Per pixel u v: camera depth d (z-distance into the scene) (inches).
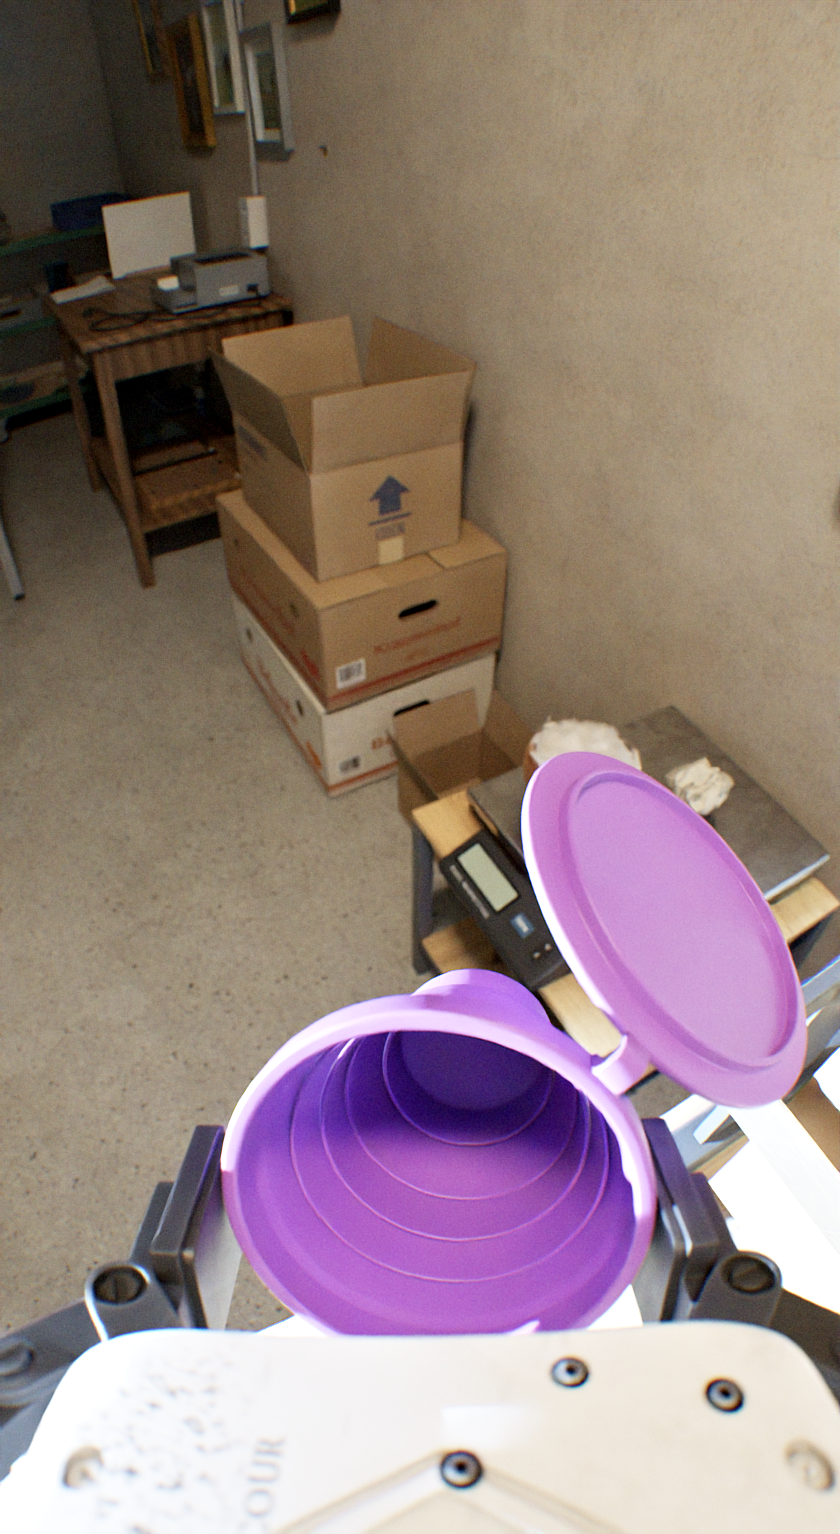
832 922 43.82
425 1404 3.21
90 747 74.93
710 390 37.82
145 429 109.27
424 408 51.32
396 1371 3.41
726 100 28.54
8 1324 40.52
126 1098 51.45
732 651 44.35
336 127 57.13
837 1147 9.93
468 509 65.11
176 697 79.49
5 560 89.09
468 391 52.78
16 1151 48.45
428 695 66.75
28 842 67.02
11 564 89.78
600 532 51.17
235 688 80.13
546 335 47.44
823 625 37.48
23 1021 55.29
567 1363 3.38
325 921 61.24
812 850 40.62
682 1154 15.49
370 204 58.23
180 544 100.47
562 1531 2.57
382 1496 2.74
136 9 83.96
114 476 98.73
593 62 33.40
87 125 115.08
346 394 47.79
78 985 57.47
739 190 30.16
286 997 56.84
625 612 52.07
